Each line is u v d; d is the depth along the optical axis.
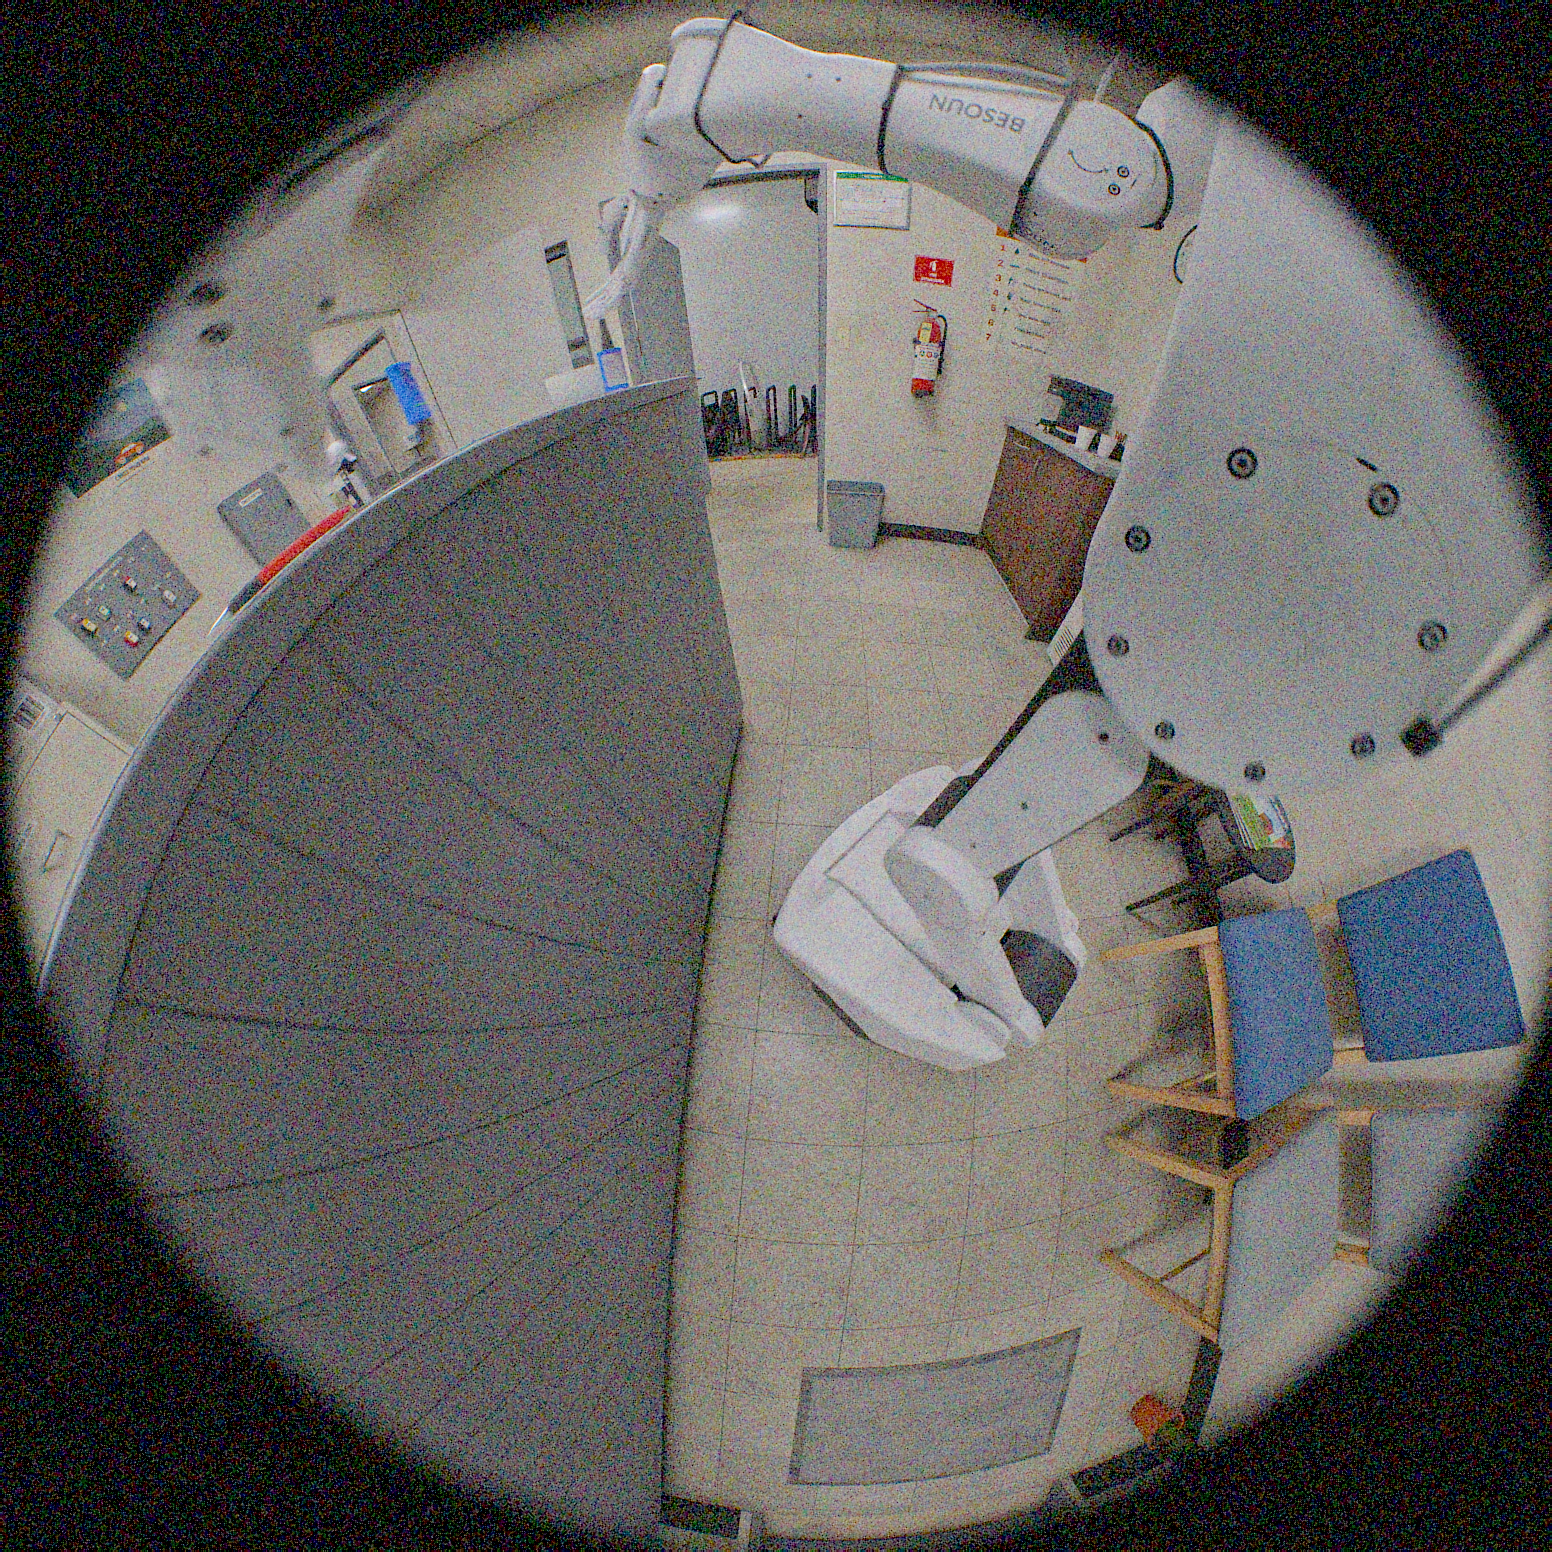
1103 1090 0.653
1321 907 0.380
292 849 0.092
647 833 0.574
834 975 0.591
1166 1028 0.704
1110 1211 0.439
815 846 1.110
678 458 0.515
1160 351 0.609
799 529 2.259
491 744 0.250
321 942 0.100
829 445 1.718
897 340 1.153
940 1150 0.643
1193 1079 0.478
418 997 0.159
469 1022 0.200
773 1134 0.693
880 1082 0.758
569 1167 0.266
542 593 0.287
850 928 0.633
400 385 0.132
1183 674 0.101
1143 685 0.119
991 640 1.607
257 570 0.530
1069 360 1.005
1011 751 0.245
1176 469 0.063
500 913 0.256
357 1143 0.076
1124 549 0.095
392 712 0.156
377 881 0.145
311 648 0.098
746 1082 0.768
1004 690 1.432
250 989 0.054
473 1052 0.195
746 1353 0.309
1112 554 0.100
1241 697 0.083
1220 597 0.075
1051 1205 0.498
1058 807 0.235
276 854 0.082
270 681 0.077
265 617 0.065
